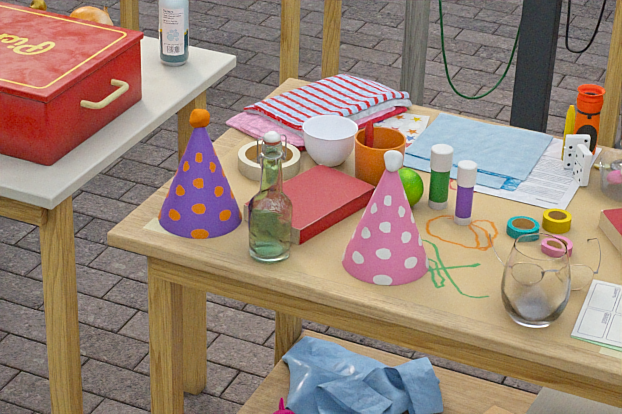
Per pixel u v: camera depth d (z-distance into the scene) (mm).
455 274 1972
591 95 2247
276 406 2493
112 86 2286
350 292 1921
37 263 3254
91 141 2245
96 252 3303
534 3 3581
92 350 2958
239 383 2876
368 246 1940
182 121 2557
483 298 1921
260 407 2489
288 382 2557
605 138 3430
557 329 1861
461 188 2068
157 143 3810
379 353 2647
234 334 3031
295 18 3766
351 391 2478
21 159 2182
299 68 4286
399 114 2420
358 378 2500
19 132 2159
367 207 1951
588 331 1855
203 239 2029
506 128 2373
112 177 3631
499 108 4091
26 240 3339
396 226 1930
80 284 3180
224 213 2041
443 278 1962
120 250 3314
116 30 2338
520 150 2307
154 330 2162
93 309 3094
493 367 1909
